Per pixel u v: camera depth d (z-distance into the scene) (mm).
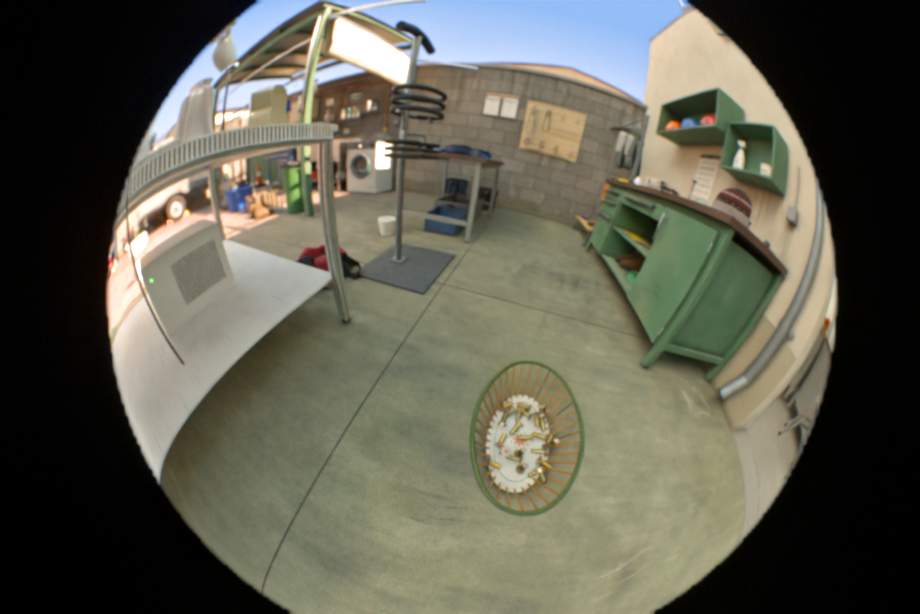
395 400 687
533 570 291
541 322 1160
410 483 477
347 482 434
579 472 541
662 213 986
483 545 357
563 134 2596
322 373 700
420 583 245
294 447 460
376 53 1593
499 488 458
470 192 3427
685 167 1377
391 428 603
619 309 1409
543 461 542
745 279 585
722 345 785
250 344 469
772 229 501
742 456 416
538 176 3042
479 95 2555
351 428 570
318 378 679
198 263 447
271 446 430
